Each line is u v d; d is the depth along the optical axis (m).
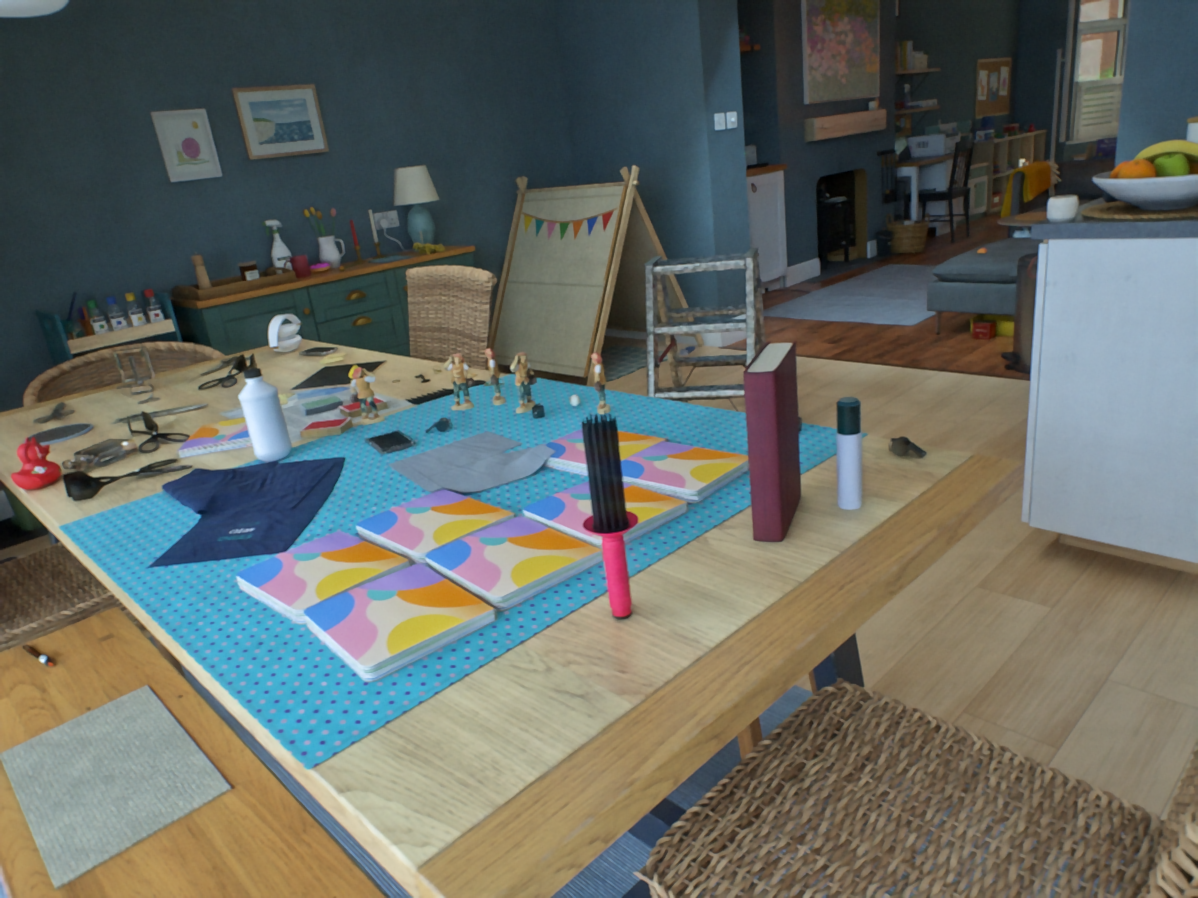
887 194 7.430
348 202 4.460
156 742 1.281
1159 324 1.968
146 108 3.733
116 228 3.734
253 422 1.556
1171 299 1.934
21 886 1.043
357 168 4.461
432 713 0.806
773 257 6.434
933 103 8.146
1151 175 1.933
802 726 1.141
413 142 4.660
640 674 0.826
